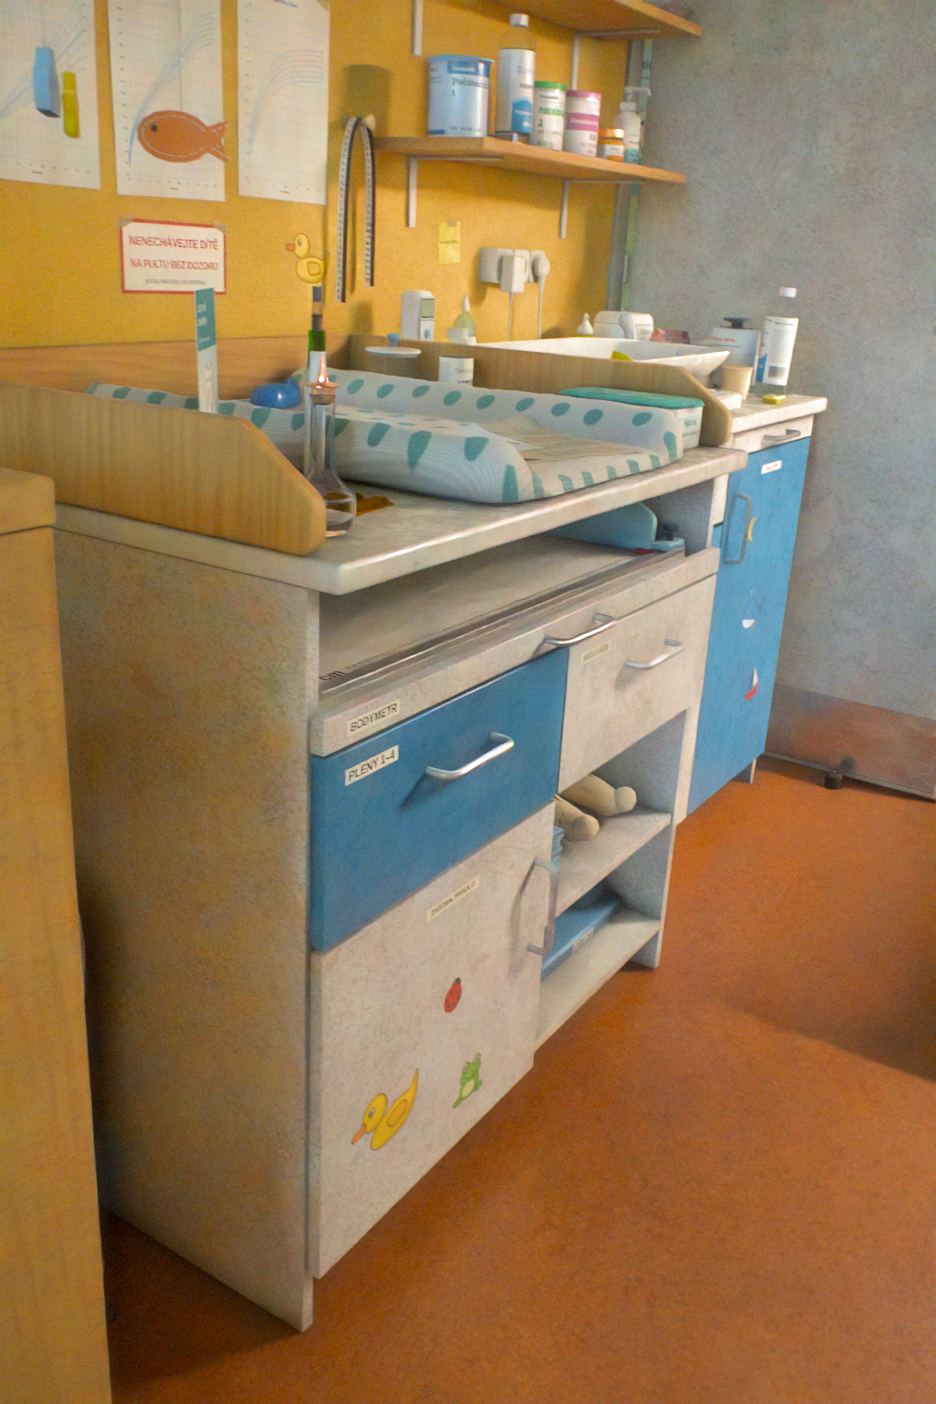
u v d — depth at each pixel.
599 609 1.559
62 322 1.658
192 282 1.832
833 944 2.241
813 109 2.602
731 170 2.728
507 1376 1.349
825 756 2.973
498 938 1.535
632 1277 1.488
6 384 1.230
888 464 2.711
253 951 1.256
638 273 2.910
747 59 2.648
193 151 1.128
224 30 1.774
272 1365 1.347
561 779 1.582
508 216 2.498
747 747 2.763
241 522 1.100
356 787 1.189
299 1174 1.313
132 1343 1.365
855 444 2.739
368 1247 1.512
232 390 1.923
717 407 1.805
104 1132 1.504
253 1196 1.369
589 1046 1.917
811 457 2.800
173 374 1.813
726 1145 1.718
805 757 3.003
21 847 0.741
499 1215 1.572
